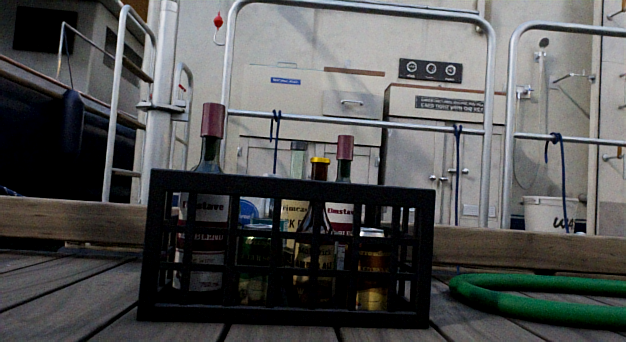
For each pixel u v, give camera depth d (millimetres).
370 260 593
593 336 610
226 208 603
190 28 2623
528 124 2734
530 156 2723
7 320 507
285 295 702
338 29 2686
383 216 2234
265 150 2189
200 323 543
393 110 2255
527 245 983
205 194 582
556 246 988
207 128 608
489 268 1392
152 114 1471
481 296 716
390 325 579
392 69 2695
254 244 583
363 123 1431
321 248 589
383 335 547
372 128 2217
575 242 991
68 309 566
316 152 2200
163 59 1495
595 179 2550
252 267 560
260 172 2181
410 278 588
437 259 967
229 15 1417
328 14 2687
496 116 2291
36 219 914
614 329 658
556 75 2765
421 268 589
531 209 2309
